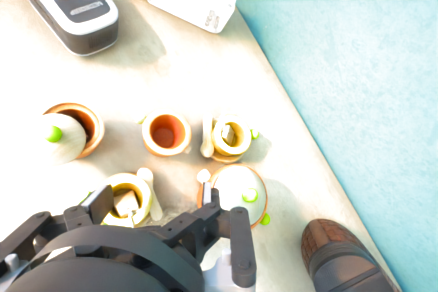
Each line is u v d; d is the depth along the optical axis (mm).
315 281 277
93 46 284
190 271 110
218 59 382
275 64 433
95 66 304
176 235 131
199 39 377
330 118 395
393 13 272
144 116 282
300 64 393
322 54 357
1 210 236
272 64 438
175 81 343
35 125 216
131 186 261
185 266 109
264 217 279
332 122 395
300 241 363
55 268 83
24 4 288
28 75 272
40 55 282
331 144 416
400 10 266
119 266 87
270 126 392
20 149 253
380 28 288
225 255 124
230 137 325
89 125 261
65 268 83
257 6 407
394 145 335
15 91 264
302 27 362
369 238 419
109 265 86
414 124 305
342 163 416
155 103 324
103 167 281
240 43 408
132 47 330
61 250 247
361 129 362
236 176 257
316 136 433
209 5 340
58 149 216
